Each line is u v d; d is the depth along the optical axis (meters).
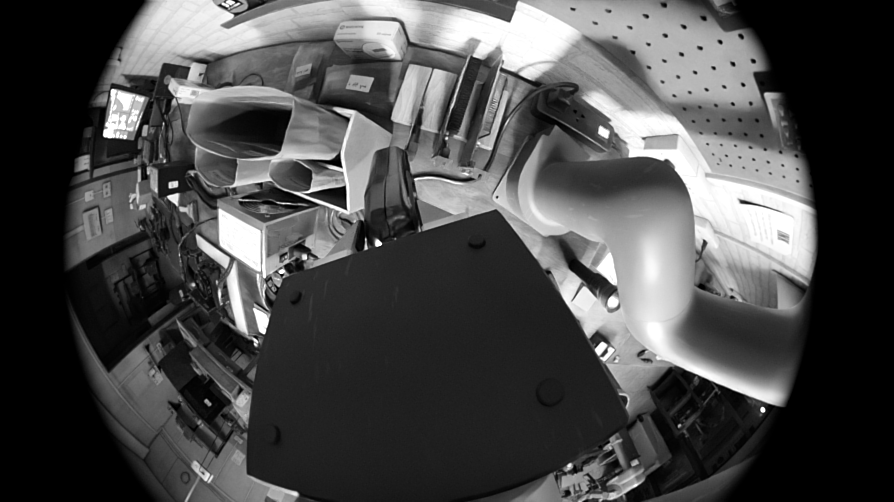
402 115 0.297
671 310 0.094
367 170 0.288
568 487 1.284
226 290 0.444
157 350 0.953
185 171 0.314
